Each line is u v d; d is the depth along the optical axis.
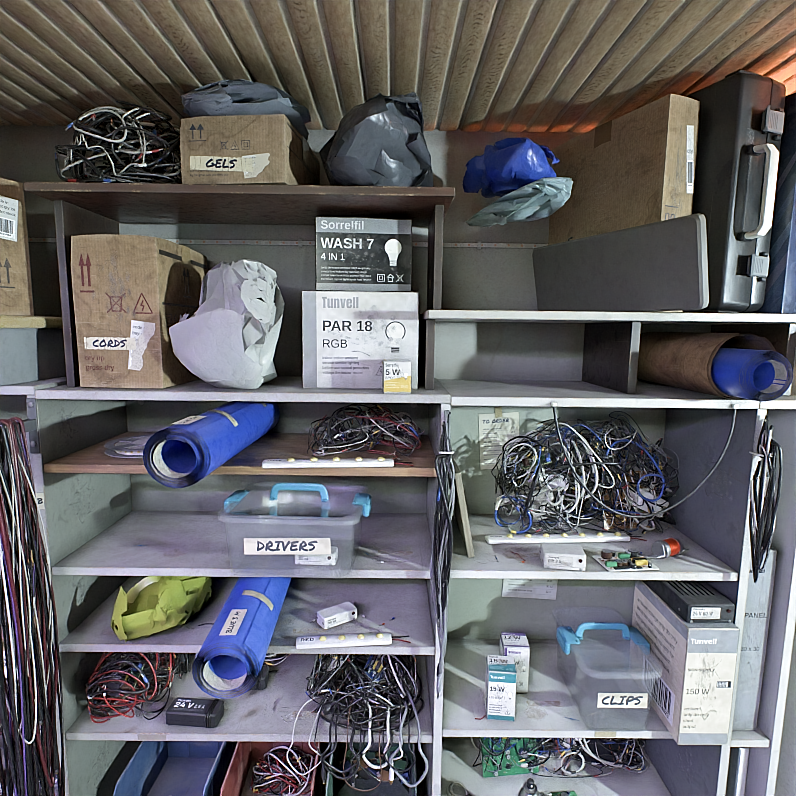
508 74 1.027
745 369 0.954
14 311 1.100
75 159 1.067
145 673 1.218
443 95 1.131
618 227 1.092
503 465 1.294
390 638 1.137
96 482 1.266
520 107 1.177
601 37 0.891
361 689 1.189
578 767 1.445
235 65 1.002
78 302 1.054
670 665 1.150
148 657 1.278
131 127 0.984
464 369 1.404
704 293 0.887
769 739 1.166
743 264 1.000
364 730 1.158
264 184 0.983
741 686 1.171
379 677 1.229
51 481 1.098
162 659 1.411
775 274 1.030
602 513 1.337
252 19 0.860
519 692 1.275
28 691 1.003
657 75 1.024
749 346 1.077
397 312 1.102
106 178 1.049
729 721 1.111
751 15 0.826
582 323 1.388
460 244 1.357
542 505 1.303
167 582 1.137
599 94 1.111
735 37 0.888
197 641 1.139
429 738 1.158
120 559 1.139
